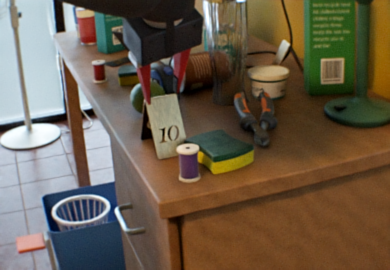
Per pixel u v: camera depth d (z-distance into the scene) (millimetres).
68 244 1664
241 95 1022
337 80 1082
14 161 2751
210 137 853
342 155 832
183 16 674
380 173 864
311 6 1025
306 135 911
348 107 961
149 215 883
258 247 828
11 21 2761
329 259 890
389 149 843
